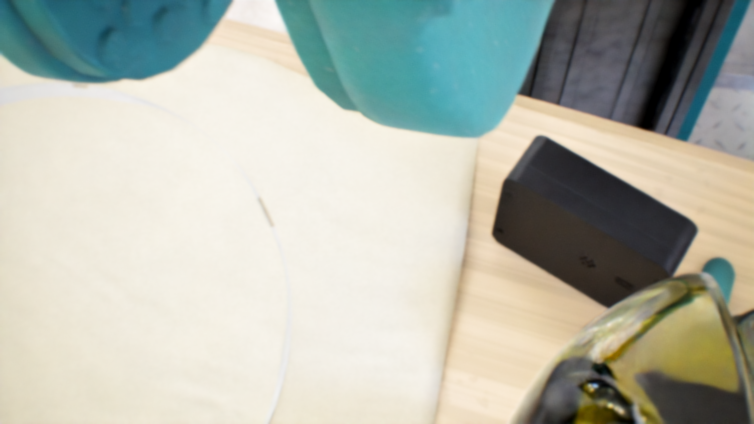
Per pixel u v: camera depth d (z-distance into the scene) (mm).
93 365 466
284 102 546
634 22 945
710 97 1298
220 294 482
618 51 983
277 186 513
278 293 483
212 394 459
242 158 517
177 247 493
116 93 533
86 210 502
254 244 494
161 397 459
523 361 494
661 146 585
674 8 924
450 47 70
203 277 486
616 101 1049
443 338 496
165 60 95
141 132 522
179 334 474
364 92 72
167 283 486
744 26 1032
